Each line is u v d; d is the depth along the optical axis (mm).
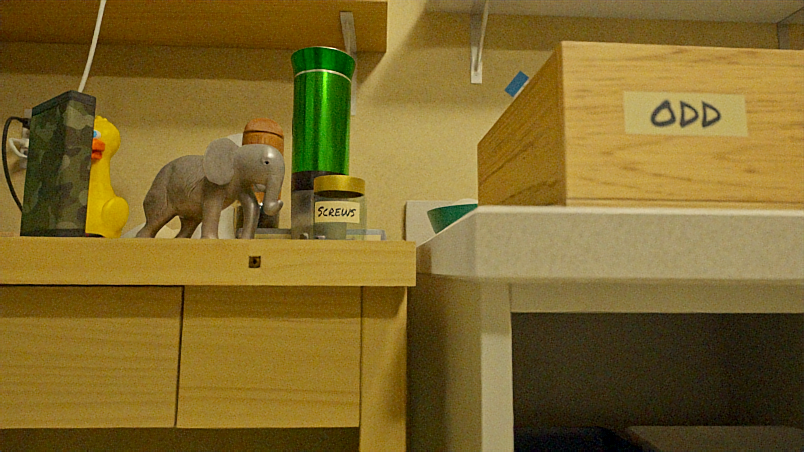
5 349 351
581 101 241
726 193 240
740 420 806
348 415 357
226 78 864
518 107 315
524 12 895
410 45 887
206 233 421
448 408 371
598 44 245
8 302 355
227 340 359
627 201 236
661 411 827
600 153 238
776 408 733
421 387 612
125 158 839
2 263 320
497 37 897
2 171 826
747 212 224
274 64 871
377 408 359
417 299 696
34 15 760
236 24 784
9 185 760
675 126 242
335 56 510
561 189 241
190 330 359
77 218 374
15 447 778
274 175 425
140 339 357
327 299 366
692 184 240
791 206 242
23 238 322
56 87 847
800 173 244
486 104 881
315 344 362
